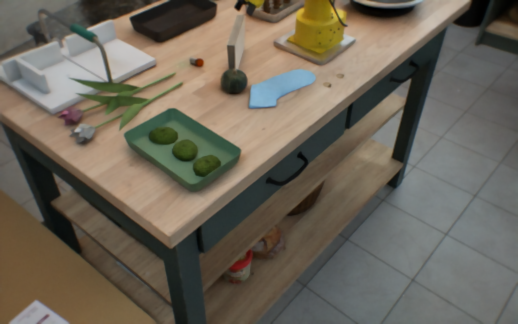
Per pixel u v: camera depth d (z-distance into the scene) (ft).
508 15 11.063
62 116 3.860
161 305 5.410
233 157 3.454
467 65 10.277
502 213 7.227
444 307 6.066
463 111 9.081
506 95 9.473
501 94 9.497
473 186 7.629
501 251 6.718
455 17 5.563
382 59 4.707
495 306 6.100
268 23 5.231
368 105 4.979
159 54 4.714
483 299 6.166
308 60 4.679
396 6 5.134
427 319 5.941
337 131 4.655
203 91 4.264
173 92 4.244
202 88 4.298
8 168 7.780
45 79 3.990
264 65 4.601
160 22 5.178
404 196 7.442
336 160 5.774
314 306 6.029
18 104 4.069
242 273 5.492
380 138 8.468
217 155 3.625
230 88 4.163
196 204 3.269
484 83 9.778
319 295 6.143
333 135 4.623
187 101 4.149
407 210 7.231
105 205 3.970
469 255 6.653
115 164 3.551
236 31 4.357
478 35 10.747
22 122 3.895
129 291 5.538
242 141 3.766
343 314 5.959
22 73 4.163
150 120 3.777
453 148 8.296
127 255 4.718
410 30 5.143
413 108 6.584
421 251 6.681
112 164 3.551
